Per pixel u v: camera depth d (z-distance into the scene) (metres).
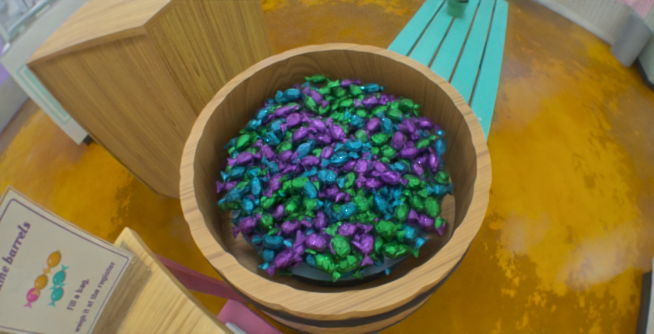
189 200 0.292
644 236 0.837
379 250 0.306
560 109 1.289
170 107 0.478
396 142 0.351
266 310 0.274
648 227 0.856
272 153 0.365
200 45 0.434
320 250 0.296
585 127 1.217
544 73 1.462
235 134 0.459
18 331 0.127
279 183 0.336
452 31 0.909
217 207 0.427
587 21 1.868
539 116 1.260
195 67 0.438
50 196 1.162
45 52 0.358
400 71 0.416
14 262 0.129
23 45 0.662
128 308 0.258
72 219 1.075
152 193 1.132
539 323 0.760
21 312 0.133
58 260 0.180
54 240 0.173
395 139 0.350
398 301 0.230
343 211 0.304
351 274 0.308
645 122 1.244
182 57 0.396
